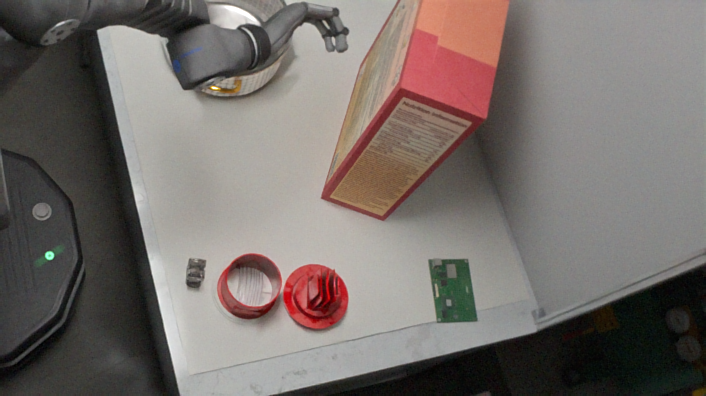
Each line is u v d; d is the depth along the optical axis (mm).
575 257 1221
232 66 999
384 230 1370
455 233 1381
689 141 931
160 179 1365
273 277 1291
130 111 1401
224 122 1410
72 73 2310
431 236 1375
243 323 1294
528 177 1309
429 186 1405
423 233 1375
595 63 1080
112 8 736
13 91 2276
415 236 1372
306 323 1289
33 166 1933
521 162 1321
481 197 1408
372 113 1133
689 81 909
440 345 1317
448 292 1343
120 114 1400
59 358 2047
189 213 1350
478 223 1391
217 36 987
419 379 2109
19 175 1922
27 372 2029
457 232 1382
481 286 1353
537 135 1259
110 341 2072
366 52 1483
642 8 961
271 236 1349
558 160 1217
